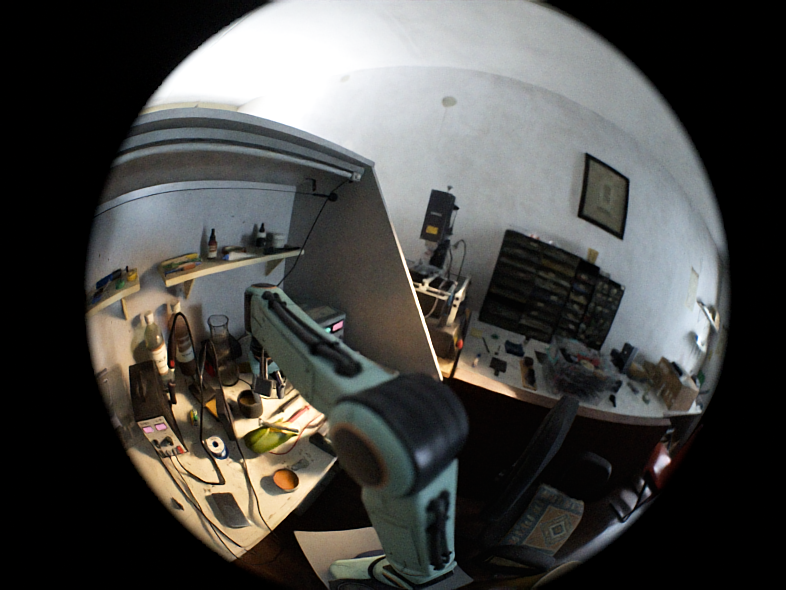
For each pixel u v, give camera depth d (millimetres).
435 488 104
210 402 422
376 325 835
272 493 293
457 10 415
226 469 283
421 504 93
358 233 777
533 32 394
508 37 583
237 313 734
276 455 398
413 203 1653
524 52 694
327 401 138
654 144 605
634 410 707
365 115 1582
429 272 1197
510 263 1403
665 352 1098
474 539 584
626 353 1086
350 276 824
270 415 505
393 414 100
